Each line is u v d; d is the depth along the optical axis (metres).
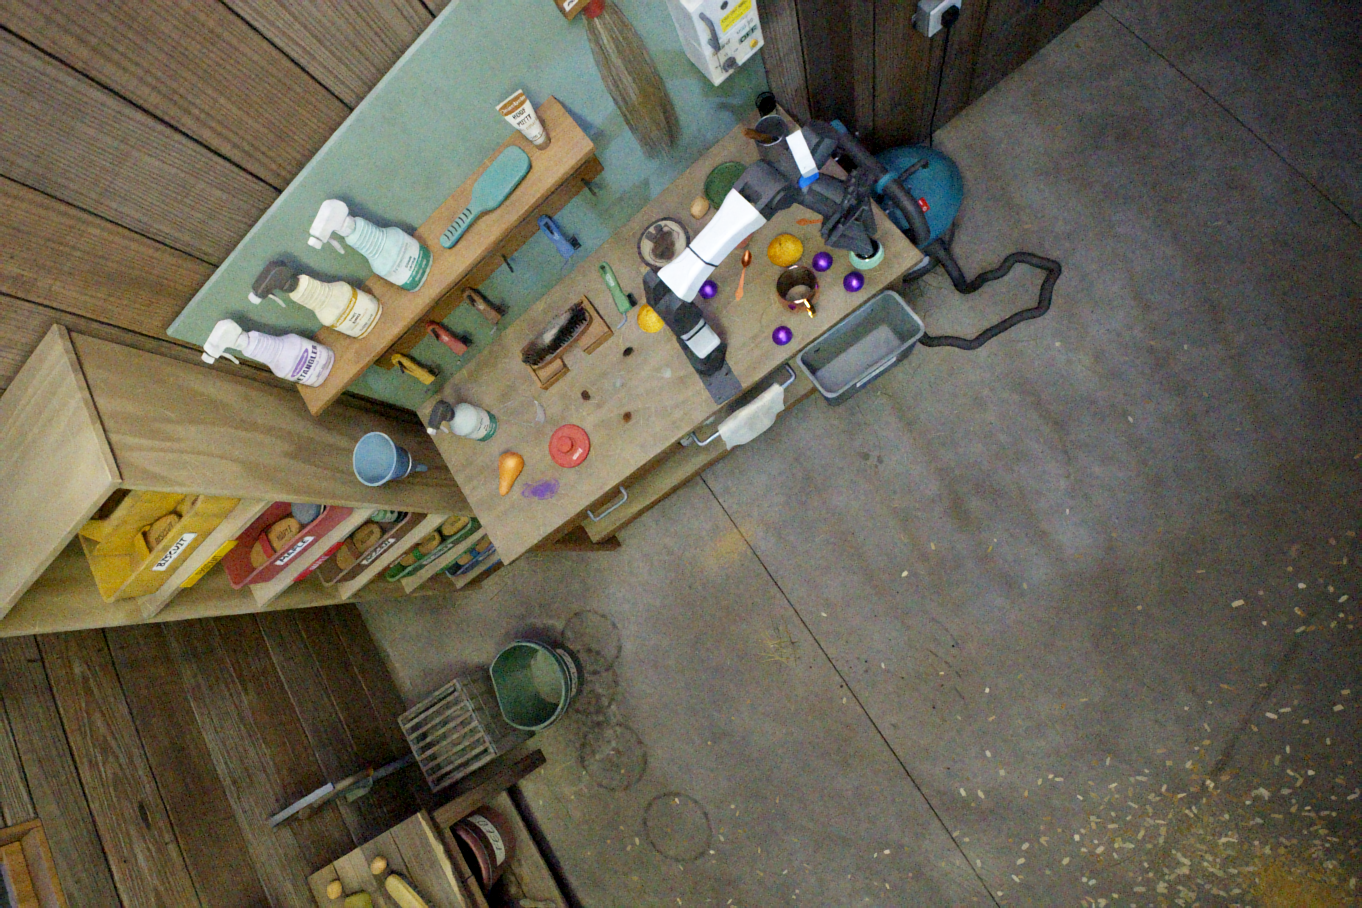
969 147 2.113
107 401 1.126
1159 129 1.884
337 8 0.931
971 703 2.041
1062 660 1.941
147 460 1.118
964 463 2.084
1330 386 1.689
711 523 2.433
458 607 2.897
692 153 1.594
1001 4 1.712
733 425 1.638
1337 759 1.644
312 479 1.464
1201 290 1.828
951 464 2.100
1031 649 1.978
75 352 1.133
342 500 1.507
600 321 1.674
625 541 2.576
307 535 1.628
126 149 0.948
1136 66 1.914
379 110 1.086
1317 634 1.679
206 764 2.078
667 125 1.410
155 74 0.884
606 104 1.324
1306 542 1.699
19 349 1.135
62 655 1.926
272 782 2.222
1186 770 1.792
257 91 0.975
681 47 1.291
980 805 2.014
